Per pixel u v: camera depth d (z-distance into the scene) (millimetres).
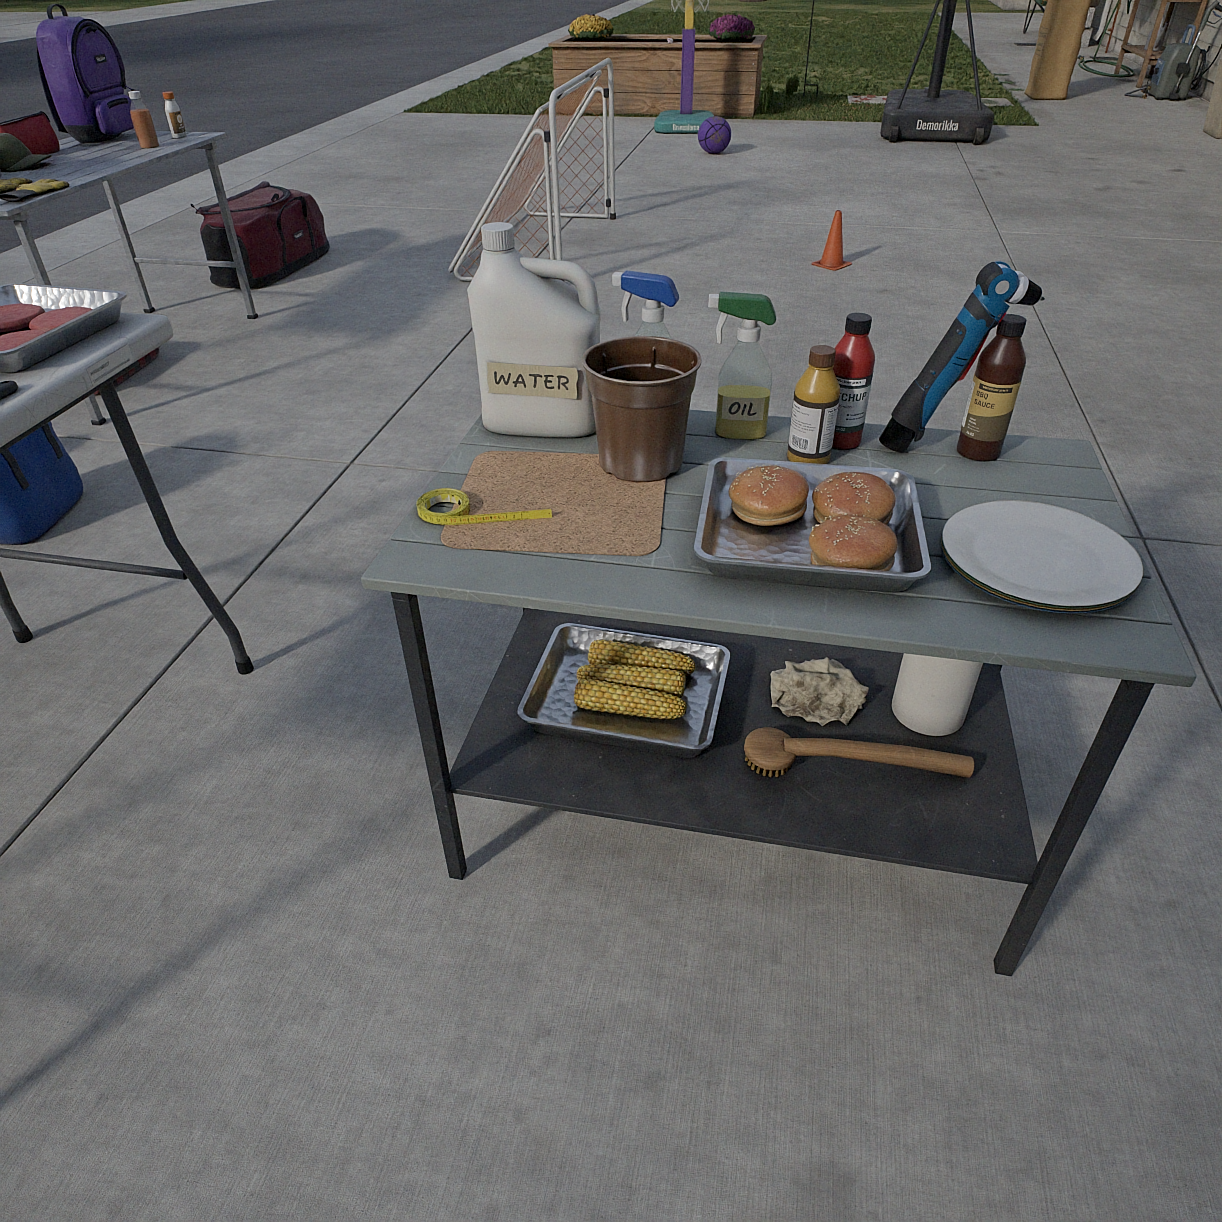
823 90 7942
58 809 1607
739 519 1179
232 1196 1113
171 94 3090
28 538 2285
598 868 1491
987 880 1460
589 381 1202
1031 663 964
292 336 3426
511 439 1375
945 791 1337
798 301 3647
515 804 1601
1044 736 1712
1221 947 1359
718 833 1290
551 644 1552
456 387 3028
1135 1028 1263
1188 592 2064
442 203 4996
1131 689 975
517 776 1374
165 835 1558
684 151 5998
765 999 1306
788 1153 1143
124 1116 1190
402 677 1874
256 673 1891
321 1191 1116
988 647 971
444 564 1112
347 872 1492
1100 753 1037
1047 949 1361
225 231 3730
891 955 1358
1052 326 3390
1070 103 7293
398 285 3884
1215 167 5434
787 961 1353
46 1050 1261
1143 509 2351
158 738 1744
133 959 1371
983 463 1293
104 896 1461
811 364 1216
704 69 6841
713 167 5605
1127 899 1428
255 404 2947
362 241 4428
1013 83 8168
